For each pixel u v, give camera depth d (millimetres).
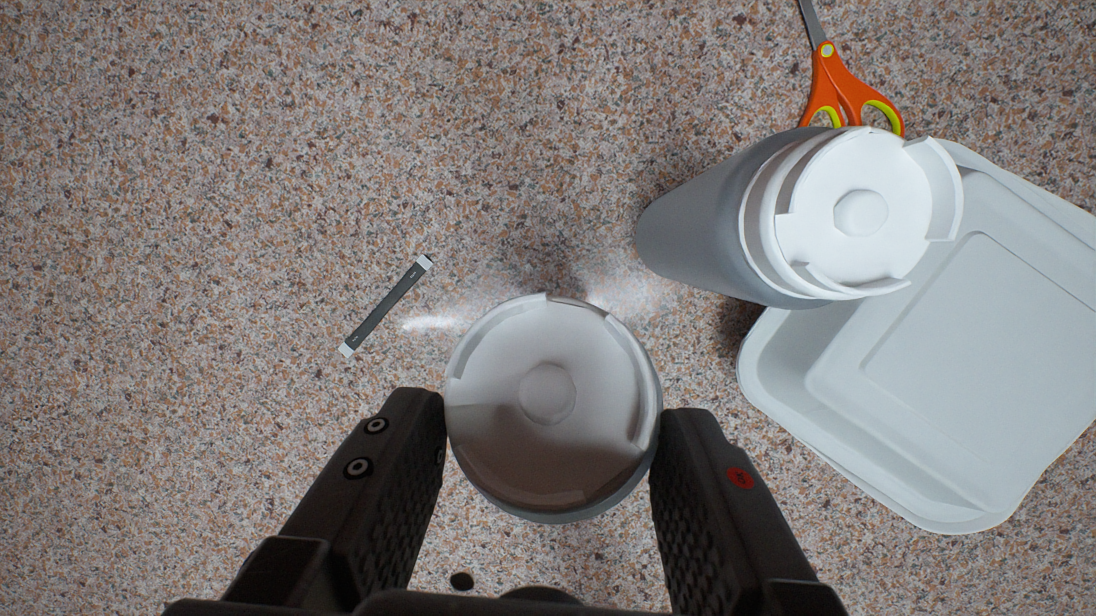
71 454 351
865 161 111
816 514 332
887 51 284
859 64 285
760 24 284
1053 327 225
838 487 328
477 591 354
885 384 233
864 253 115
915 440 239
